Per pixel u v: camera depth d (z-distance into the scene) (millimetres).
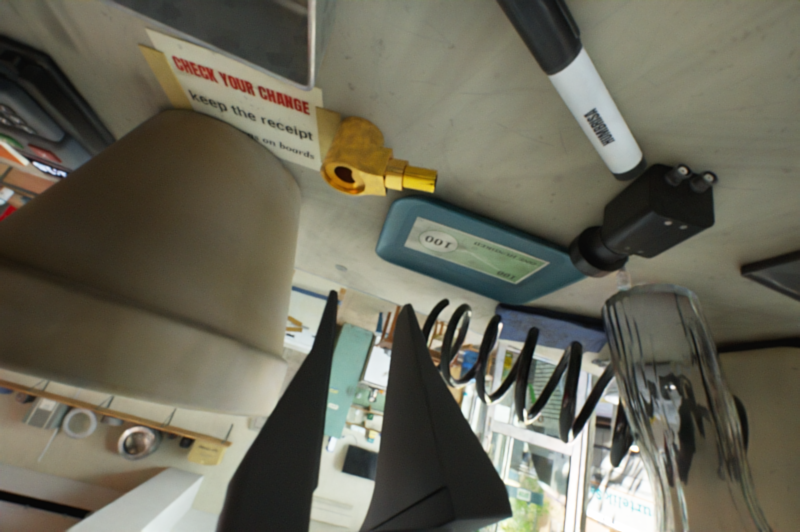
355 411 5750
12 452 4631
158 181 229
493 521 99
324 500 5279
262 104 249
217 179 251
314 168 304
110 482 4801
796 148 172
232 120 276
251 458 83
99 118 333
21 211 212
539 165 229
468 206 293
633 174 195
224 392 218
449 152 242
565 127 198
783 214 210
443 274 419
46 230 196
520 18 139
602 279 341
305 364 106
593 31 151
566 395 348
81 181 222
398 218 331
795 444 294
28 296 170
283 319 296
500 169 243
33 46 263
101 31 230
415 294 545
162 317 194
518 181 249
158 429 4981
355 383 5528
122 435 4708
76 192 215
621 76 164
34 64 271
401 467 123
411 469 116
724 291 301
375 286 566
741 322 341
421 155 252
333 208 363
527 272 362
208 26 164
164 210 222
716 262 268
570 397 345
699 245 256
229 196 253
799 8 126
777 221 216
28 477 4418
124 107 303
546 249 313
